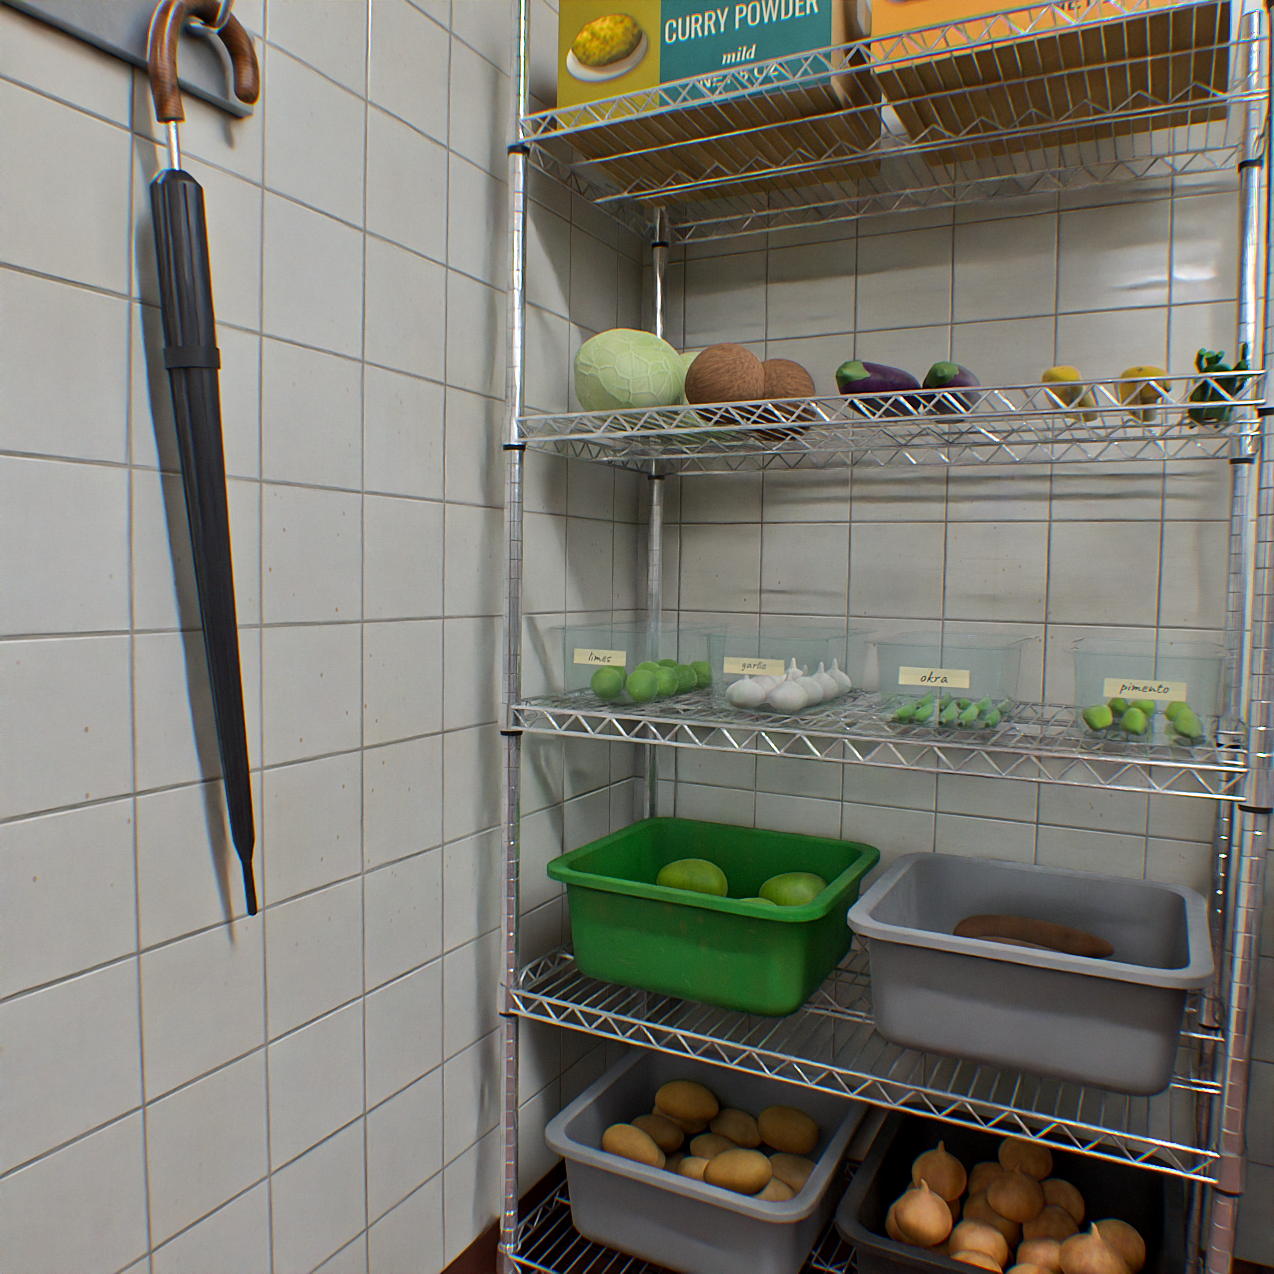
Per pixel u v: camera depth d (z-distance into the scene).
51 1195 0.859
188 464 0.910
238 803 0.971
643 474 1.788
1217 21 1.014
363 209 1.154
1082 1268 1.120
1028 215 1.474
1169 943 1.308
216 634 0.940
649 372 1.330
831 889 1.305
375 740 1.213
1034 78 1.142
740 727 1.186
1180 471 1.398
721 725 1.197
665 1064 1.683
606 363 1.333
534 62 1.445
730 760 1.735
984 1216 1.301
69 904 0.869
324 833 1.143
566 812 1.617
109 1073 0.908
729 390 1.275
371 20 1.148
